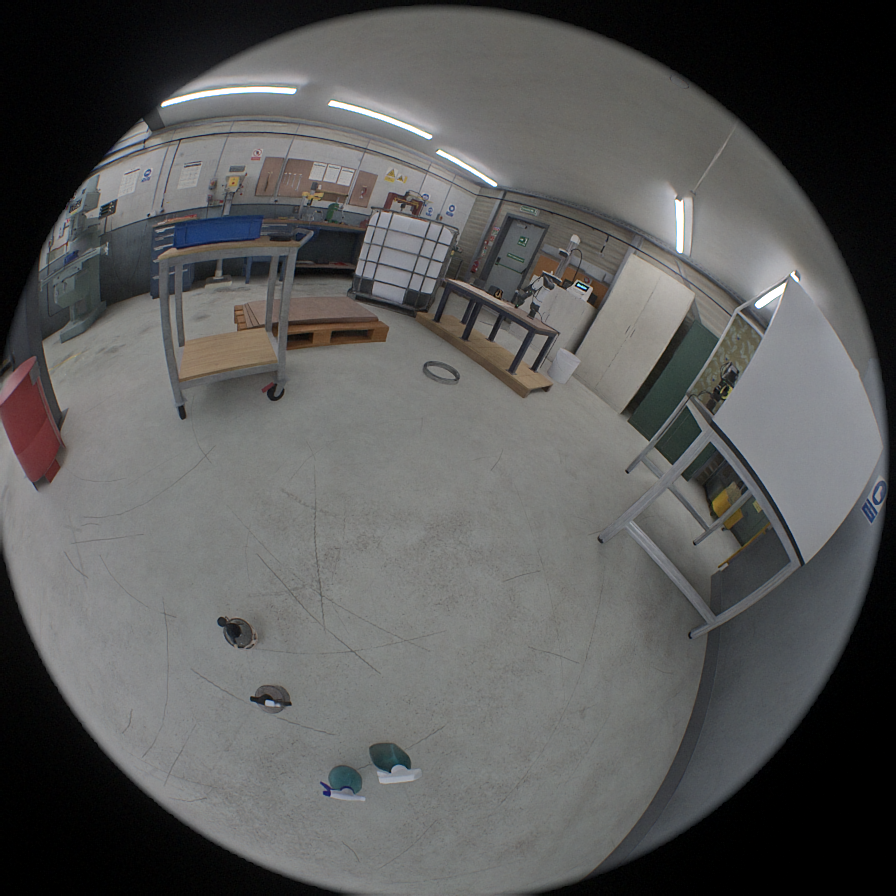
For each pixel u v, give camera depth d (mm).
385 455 1306
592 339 3250
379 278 2736
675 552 1545
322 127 1657
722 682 559
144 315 1448
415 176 3171
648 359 2769
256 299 2250
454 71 550
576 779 406
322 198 2692
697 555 1631
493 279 4812
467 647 786
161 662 345
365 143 2243
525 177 2711
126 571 449
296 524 903
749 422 646
